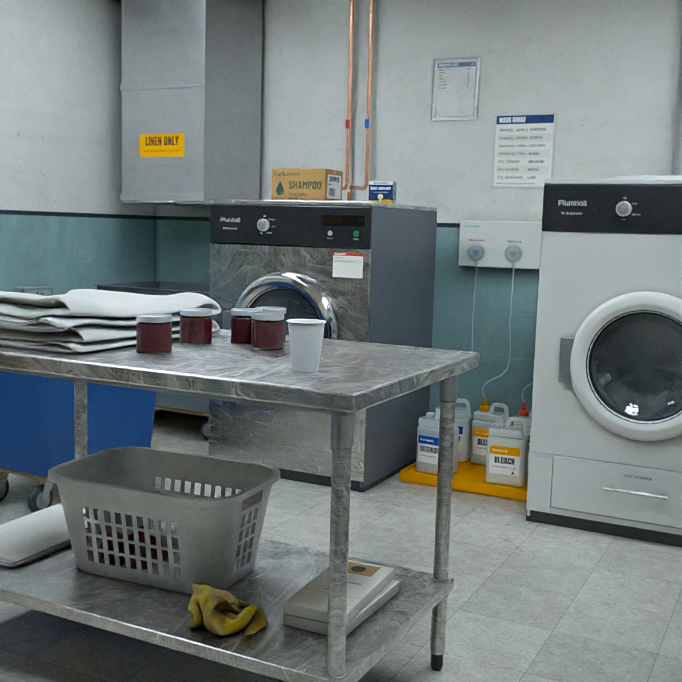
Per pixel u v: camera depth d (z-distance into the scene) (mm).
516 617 2874
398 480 4409
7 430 3727
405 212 4360
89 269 5301
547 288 3705
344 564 1891
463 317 4934
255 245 4315
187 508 2262
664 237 3482
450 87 4837
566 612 2923
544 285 3710
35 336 2282
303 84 5235
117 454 2710
